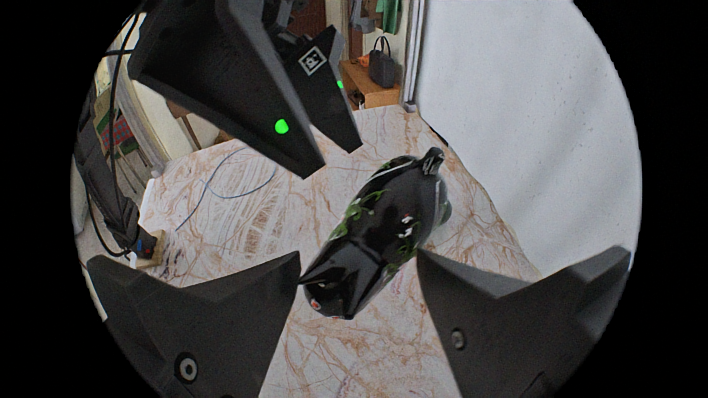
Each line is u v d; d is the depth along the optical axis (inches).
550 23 7.46
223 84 2.72
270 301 2.67
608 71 4.85
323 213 17.58
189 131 46.30
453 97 19.80
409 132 23.94
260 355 2.23
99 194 7.55
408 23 19.45
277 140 2.96
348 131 5.13
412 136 23.51
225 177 20.09
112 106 5.53
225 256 15.06
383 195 3.77
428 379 9.99
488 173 18.05
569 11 5.25
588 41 5.18
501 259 14.68
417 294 13.55
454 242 15.81
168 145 38.09
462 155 20.87
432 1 16.89
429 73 21.74
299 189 19.08
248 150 22.46
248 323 2.13
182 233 16.07
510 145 14.80
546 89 10.08
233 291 1.99
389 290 13.80
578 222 9.69
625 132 4.97
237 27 1.98
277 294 2.87
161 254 14.46
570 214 10.21
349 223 3.93
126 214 10.63
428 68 21.85
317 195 18.67
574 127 8.92
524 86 11.80
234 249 15.46
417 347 11.37
